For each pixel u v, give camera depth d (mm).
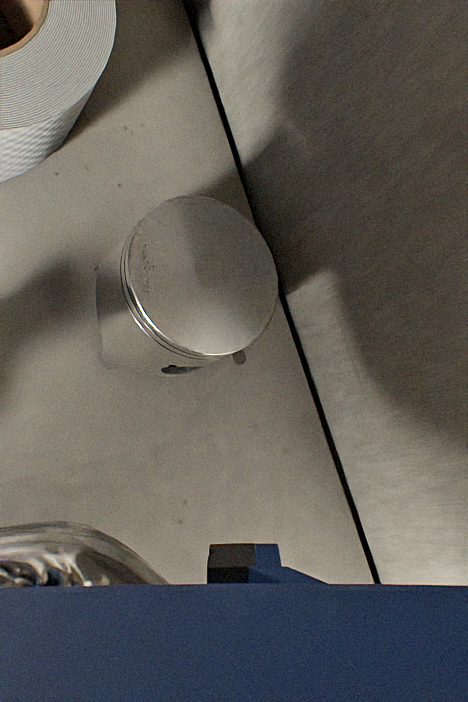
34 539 144
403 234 305
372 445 353
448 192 281
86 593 104
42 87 291
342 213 334
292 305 383
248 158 387
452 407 304
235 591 103
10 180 329
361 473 365
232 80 384
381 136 304
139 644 88
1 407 304
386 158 304
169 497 327
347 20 307
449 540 323
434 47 273
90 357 326
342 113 321
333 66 319
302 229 362
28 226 327
